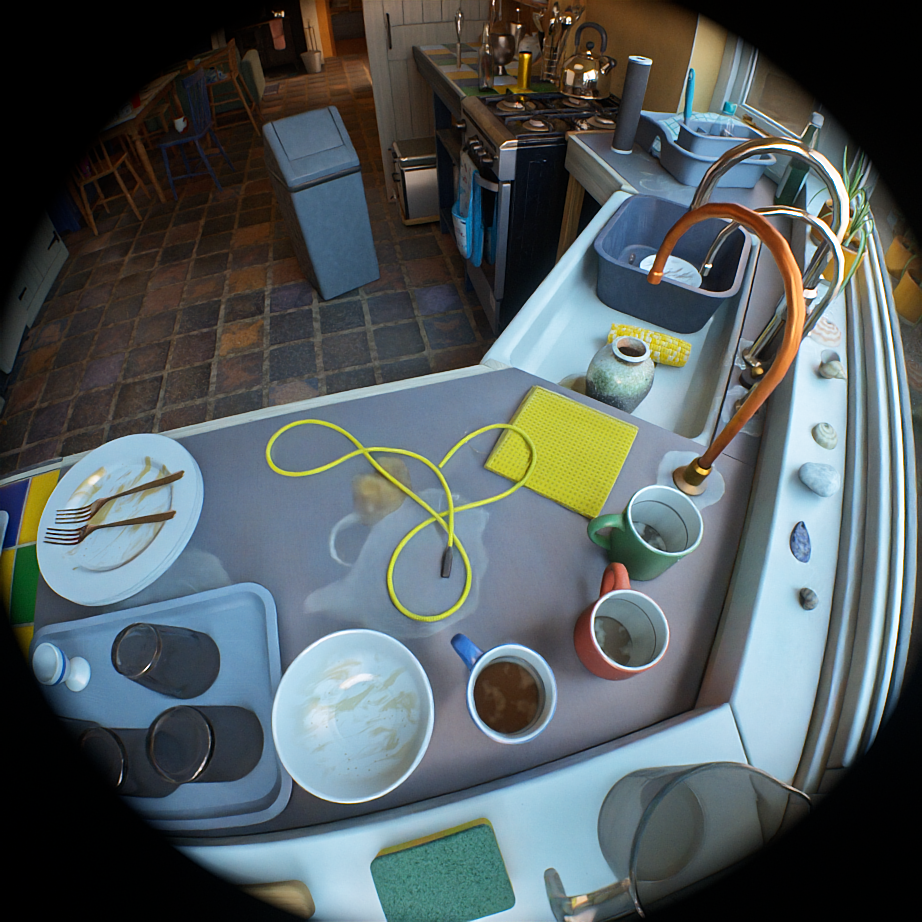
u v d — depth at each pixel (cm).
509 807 31.6
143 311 225.9
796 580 41.3
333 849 29.6
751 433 61.6
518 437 59.7
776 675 36.4
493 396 65.4
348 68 506.6
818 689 35.7
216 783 37.7
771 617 39.4
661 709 42.3
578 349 87.0
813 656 37.1
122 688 42.1
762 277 83.6
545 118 131.2
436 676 44.4
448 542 51.6
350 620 47.5
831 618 39.2
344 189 187.0
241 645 45.4
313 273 213.1
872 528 40.8
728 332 80.0
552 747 40.6
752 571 44.4
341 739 39.0
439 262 244.3
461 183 161.5
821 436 50.4
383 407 64.3
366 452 59.2
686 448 60.2
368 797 32.1
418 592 49.3
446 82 163.0
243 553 51.7
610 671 37.7
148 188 320.7
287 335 211.3
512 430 60.2
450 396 65.4
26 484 62.2
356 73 488.2
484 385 66.6
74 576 46.0
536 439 60.0
